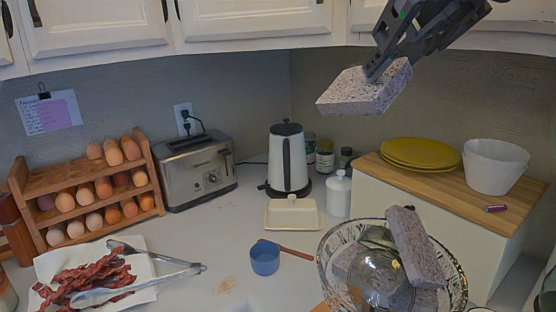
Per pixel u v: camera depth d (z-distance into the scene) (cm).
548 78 56.7
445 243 58.8
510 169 53.2
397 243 41.5
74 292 66.4
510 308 56.2
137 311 61.9
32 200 75.9
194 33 65.6
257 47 66.3
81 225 81.3
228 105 116.5
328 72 109.7
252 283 66.8
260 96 124.4
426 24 25.6
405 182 64.1
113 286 63.7
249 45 66.4
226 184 101.6
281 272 69.2
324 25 60.0
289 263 71.6
